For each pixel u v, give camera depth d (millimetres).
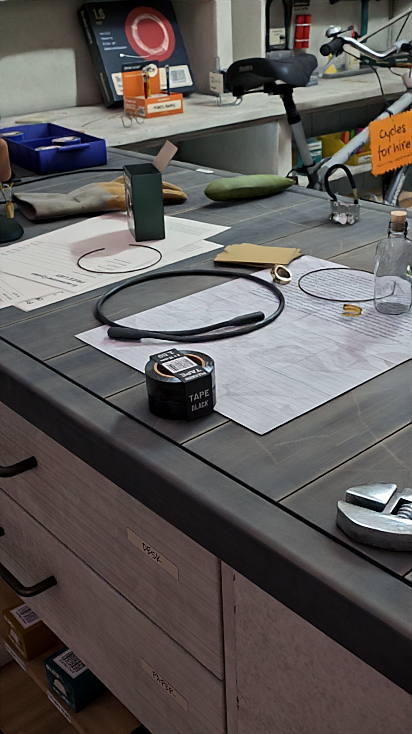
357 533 483
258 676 582
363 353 723
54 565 862
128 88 2448
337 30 2288
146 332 763
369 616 438
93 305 861
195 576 627
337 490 537
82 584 817
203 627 644
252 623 564
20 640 1111
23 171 1491
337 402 647
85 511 750
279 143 2619
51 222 1164
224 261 953
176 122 2307
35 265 985
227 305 841
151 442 602
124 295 884
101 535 740
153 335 760
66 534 806
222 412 637
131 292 891
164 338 759
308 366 704
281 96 2074
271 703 580
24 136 1697
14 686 1375
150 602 706
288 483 548
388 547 476
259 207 1191
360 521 481
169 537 639
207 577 613
